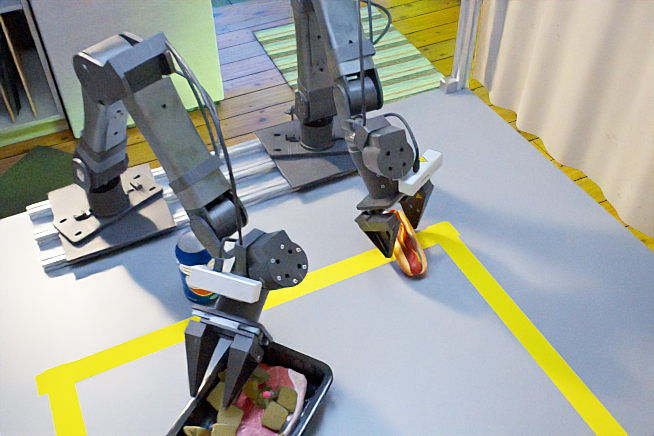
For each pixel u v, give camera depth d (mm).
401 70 2972
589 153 1307
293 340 1067
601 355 1041
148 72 895
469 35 1461
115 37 927
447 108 1498
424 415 973
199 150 924
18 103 2551
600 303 1111
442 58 3048
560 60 1292
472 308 1107
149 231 1203
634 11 1099
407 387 1005
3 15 2546
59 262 1170
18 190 2411
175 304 1121
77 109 2521
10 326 1093
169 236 1231
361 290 1137
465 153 1387
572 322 1085
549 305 1110
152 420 973
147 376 1024
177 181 915
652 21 1080
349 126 1068
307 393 999
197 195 914
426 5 3397
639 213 1206
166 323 1093
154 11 2410
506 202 1283
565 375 1016
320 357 1044
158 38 880
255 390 949
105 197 1187
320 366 983
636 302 1112
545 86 1346
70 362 1043
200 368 931
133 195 1255
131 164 2552
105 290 1143
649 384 1004
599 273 1157
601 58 1182
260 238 920
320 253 1197
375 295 1129
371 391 1001
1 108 2613
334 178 1338
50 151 2563
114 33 2399
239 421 929
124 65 855
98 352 1055
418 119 1471
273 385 983
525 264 1173
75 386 1013
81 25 2331
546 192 1301
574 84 1254
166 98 895
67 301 1128
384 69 2979
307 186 1318
